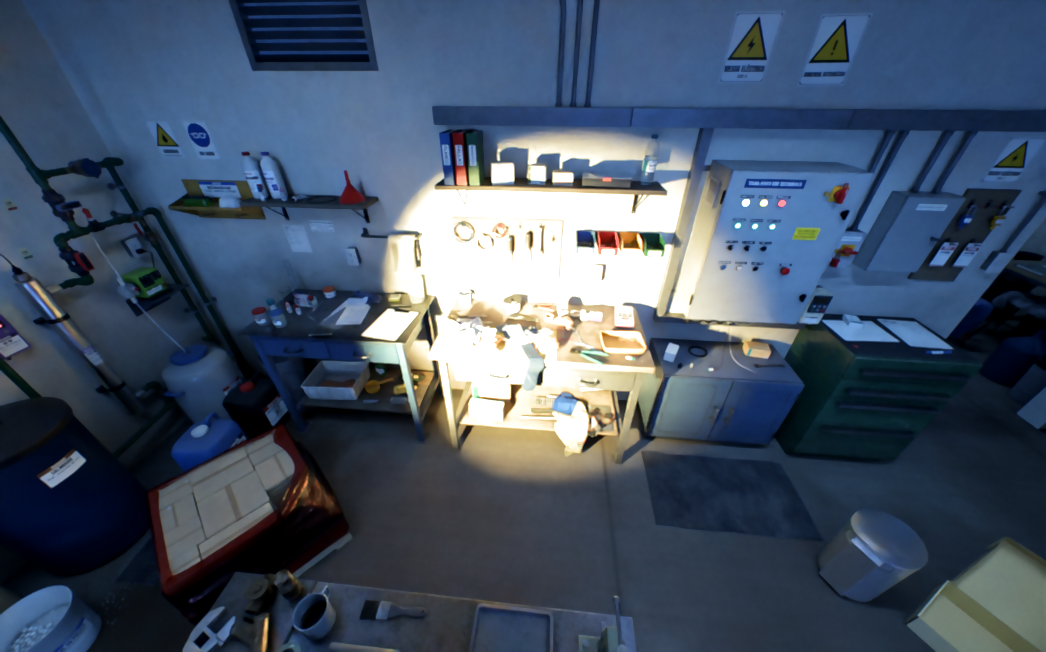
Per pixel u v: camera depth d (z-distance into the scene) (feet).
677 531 6.551
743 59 5.256
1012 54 4.966
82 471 5.515
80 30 5.836
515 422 7.755
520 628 3.120
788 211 5.530
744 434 7.715
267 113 6.267
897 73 5.190
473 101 5.877
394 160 6.506
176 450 6.719
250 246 7.773
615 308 7.391
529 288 7.710
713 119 5.487
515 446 8.087
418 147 6.346
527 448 8.043
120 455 7.354
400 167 6.564
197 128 6.505
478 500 7.031
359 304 7.618
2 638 4.795
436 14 5.304
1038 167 5.661
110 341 7.081
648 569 6.034
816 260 5.909
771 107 5.552
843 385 6.551
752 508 6.892
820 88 5.367
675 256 6.840
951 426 8.599
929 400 6.559
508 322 7.182
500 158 6.321
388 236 7.040
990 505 6.975
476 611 3.163
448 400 7.084
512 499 7.050
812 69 5.247
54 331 6.270
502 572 5.991
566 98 5.735
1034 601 5.072
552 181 6.142
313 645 3.031
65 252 5.939
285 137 6.460
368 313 7.326
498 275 7.540
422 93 5.881
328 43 5.655
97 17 5.716
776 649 5.181
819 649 5.182
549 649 2.963
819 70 5.246
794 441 7.612
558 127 5.971
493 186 5.916
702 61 5.320
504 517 6.755
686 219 6.441
